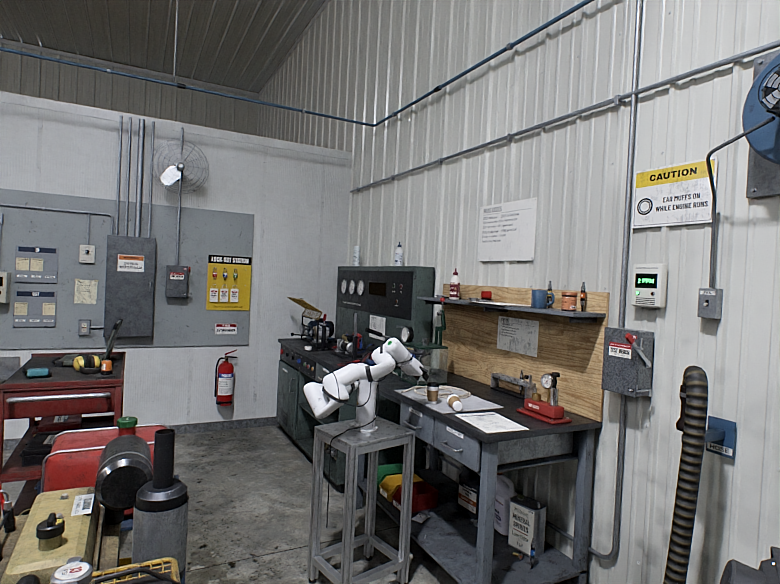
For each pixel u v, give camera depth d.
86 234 4.176
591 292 2.427
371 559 2.687
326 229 5.170
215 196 4.654
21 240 3.973
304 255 5.072
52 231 4.066
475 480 2.858
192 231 4.557
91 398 2.488
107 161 4.242
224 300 4.682
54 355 3.172
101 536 1.181
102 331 4.256
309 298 5.113
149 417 4.465
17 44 7.811
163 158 4.440
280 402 4.690
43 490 1.525
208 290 4.632
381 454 3.593
